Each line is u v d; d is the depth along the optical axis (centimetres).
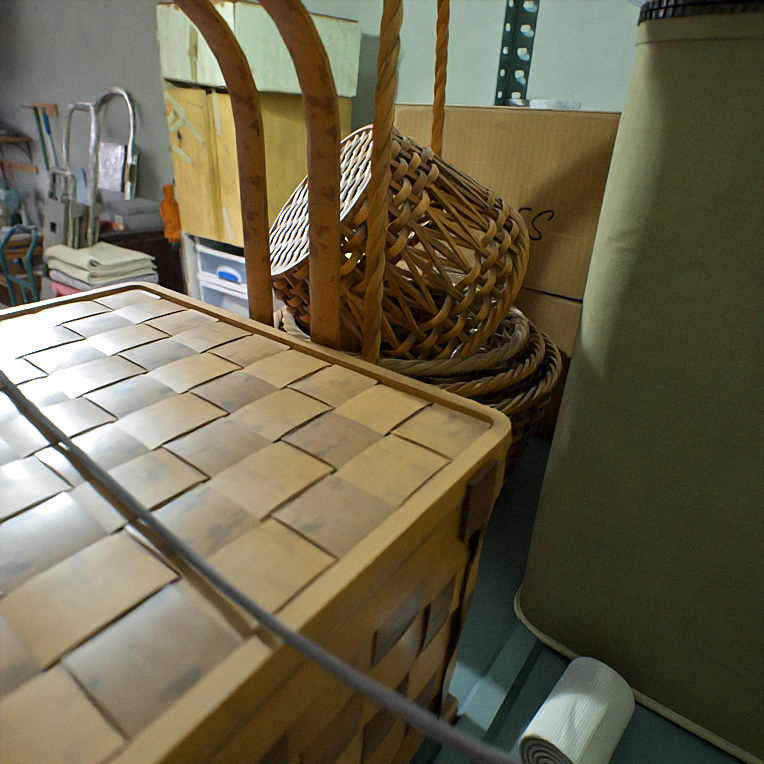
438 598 26.0
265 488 21.5
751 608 31.4
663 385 30.2
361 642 19.4
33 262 439.4
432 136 59.6
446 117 62.2
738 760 35.6
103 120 314.5
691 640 34.5
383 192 34.8
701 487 30.8
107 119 311.9
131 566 17.7
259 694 14.8
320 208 30.6
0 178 372.8
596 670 36.1
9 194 379.6
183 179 198.3
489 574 49.0
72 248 247.6
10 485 21.1
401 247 40.5
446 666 31.4
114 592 16.8
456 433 25.7
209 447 23.9
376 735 25.4
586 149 54.5
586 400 33.4
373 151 34.2
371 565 18.1
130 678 14.3
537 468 63.8
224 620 16.1
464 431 25.9
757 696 33.2
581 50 159.7
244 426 25.8
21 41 337.5
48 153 365.1
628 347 30.6
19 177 402.5
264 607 16.5
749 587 31.1
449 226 42.1
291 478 22.2
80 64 309.2
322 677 17.7
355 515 20.3
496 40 172.7
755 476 28.9
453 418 26.9
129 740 13.0
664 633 35.5
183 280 322.0
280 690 15.8
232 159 179.5
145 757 12.4
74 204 241.7
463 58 180.8
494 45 173.6
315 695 17.7
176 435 24.6
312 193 30.6
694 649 34.6
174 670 14.6
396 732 28.3
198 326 36.6
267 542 18.9
